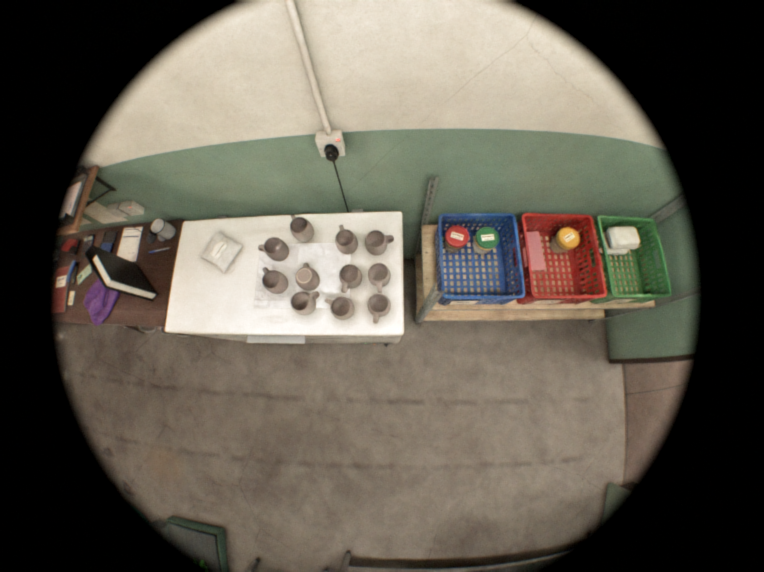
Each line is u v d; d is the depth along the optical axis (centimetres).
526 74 66.7
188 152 96.6
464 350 193.1
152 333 211.3
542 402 181.6
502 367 188.8
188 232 132.2
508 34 56.2
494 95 74.6
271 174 112.6
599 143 88.3
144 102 71.5
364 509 174.2
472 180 115.8
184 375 202.0
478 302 133.5
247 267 125.6
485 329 195.3
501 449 177.0
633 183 108.0
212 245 126.4
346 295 119.5
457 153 100.0
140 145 89.8
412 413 186.2
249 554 170.0
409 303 203.0
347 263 122.7
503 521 166.0
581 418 177.0
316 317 118.3
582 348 187.4
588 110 75.2
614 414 175.3
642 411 173.5
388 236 114.7
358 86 73.6
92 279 143.7
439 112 82.1
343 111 82.3
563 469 170.5
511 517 166.2
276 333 118.3
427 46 61.6
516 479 171.8
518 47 59.3
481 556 161.4
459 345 194.1
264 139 92.9
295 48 61.8
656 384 176.6
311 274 112.1
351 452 183.1
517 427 179.3
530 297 126.4
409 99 77.7
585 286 134.1
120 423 196.4
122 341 211.7
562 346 188.8
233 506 178.7
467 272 145.4
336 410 189.9
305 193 126.7
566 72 63.8
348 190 124.5
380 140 94.5
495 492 170.9
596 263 125.2
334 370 196.0
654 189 109.4
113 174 103.7
